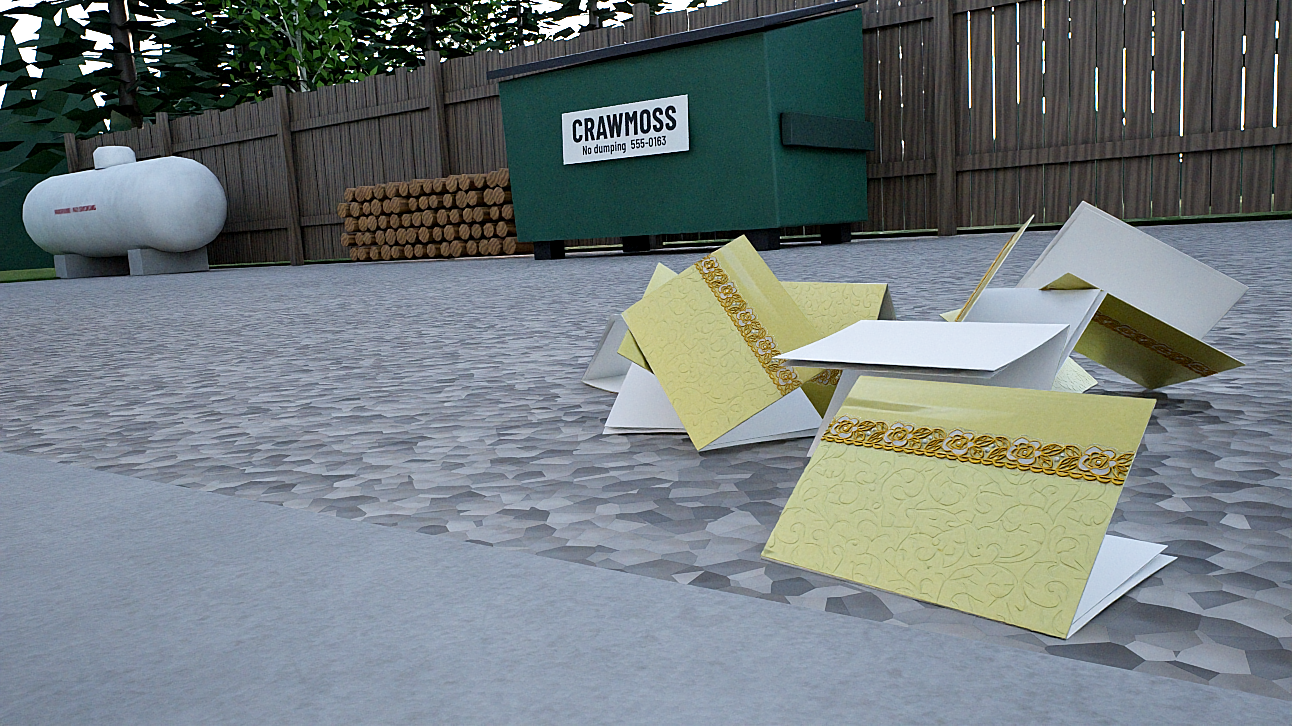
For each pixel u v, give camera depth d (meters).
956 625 0.361
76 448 0.810
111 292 4.909
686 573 0.432
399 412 0.890
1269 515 0.462
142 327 2.219
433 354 1.336
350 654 0.367
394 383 1.079
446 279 3.976
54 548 0.528
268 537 0.524
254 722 0.318
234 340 1.740
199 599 0.436
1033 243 4.053
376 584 0.441
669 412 0.742
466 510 0.554
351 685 0.341
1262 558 0.408
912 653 0.340
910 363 0.540
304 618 0.406
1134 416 0.388
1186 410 0.701
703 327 0.691
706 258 0.722
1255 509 0.472
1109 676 0.315
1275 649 0.326
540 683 0.334
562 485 0.596
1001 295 0.740
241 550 0.504
